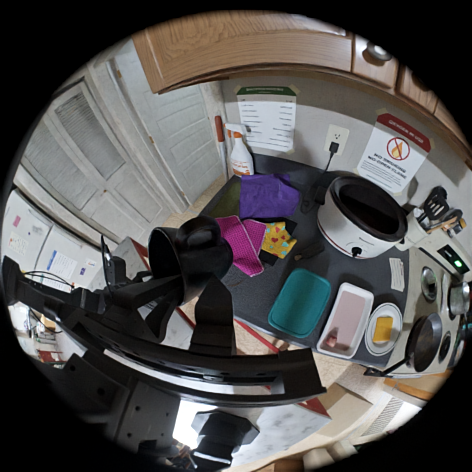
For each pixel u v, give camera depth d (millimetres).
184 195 1654
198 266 121
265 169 607
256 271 408
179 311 392
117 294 66
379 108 153
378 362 222
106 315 55
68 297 200
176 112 904
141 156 933
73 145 393
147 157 989
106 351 292
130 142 778
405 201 331
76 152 453
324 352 276
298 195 535
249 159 528
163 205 1627
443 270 269
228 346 52
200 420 179
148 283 93
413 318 249
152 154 1008
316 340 314
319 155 431
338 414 388
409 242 321
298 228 480
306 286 336
